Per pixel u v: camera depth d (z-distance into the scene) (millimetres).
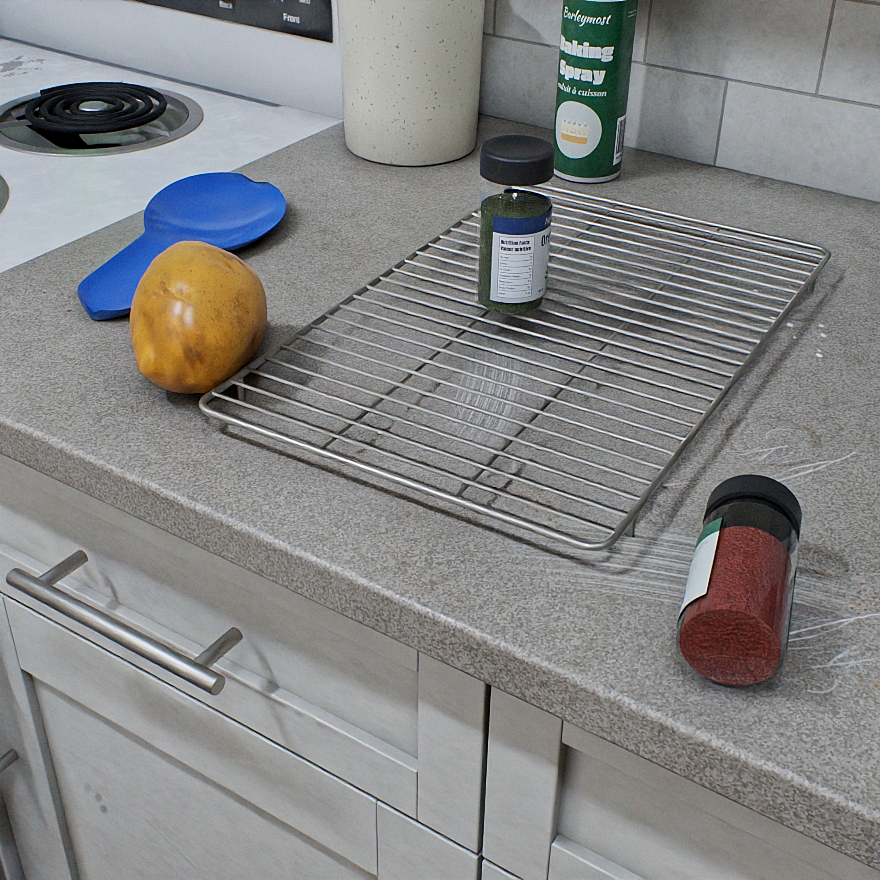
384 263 872
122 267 833
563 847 630
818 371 750
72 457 669
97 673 828
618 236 917
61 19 1293
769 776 488
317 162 1037
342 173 1016
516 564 590
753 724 505
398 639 582
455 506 628
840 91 953
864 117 952
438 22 964
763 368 753
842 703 516
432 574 582
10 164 1034
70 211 953
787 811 491
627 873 617
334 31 1102
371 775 697
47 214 947
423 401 715
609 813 606
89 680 839
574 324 798
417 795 682
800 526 574
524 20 1076
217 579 706
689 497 638
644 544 604
